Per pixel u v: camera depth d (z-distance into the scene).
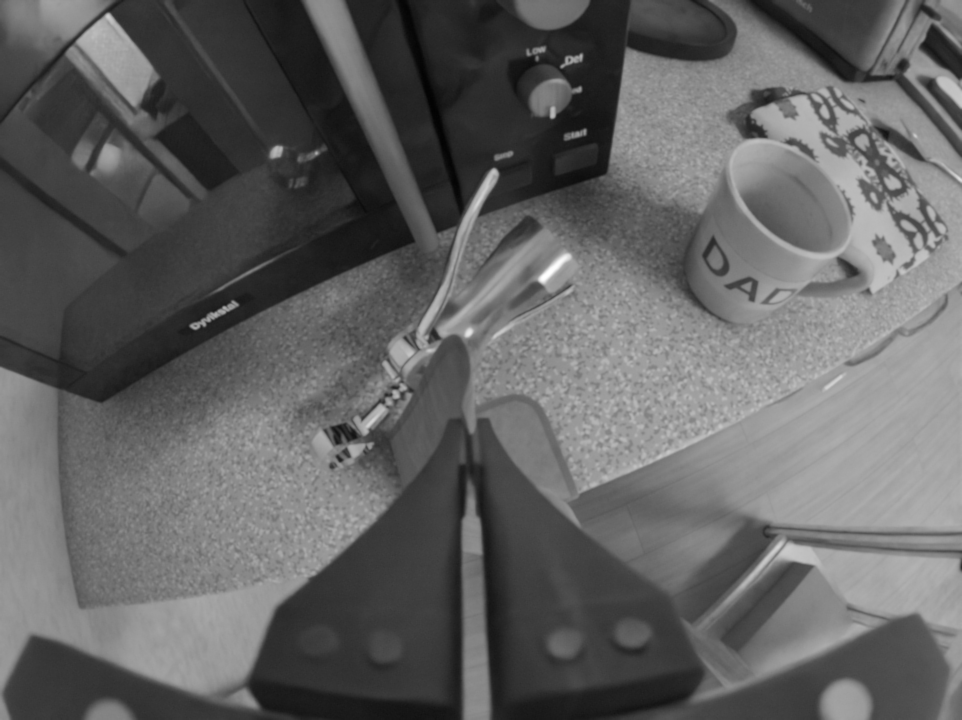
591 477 0.241
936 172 0.264
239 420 0.282
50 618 0.213
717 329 0.255
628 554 1.022
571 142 0.240
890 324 0.234
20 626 0.173
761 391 0.239
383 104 0.135
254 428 0.279
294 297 0.306
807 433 1.029
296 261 0.255
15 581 0.192
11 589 0.183
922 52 0.336
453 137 0.210
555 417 0.254
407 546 0.058
